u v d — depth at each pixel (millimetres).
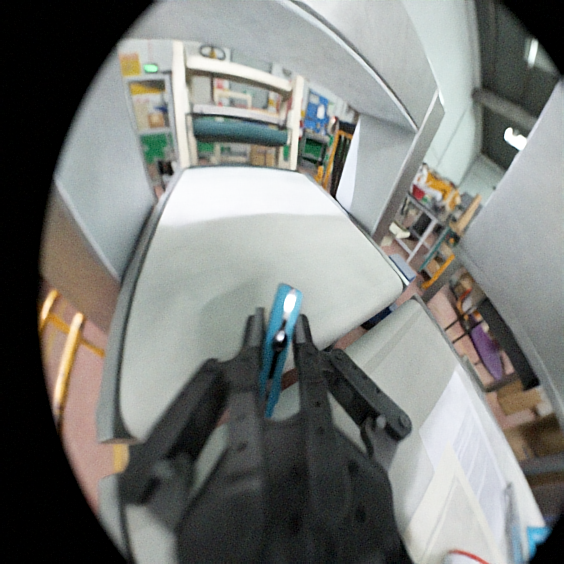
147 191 191
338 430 53
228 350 151
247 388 53
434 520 97
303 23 83
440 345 292
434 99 216
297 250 300
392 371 213
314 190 578
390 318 301
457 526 90
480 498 112
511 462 153
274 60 184
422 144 306
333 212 494
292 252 291
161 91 547
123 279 128
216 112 545
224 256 224
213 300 176
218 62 392
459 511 102
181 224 226
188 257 194
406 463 138
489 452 163
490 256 314
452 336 1601
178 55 231
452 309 2053
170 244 192
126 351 91
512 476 133
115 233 107
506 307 292
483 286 347
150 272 150
